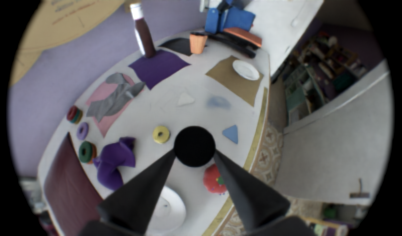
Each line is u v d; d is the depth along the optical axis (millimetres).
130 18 241
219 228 117
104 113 201
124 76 284
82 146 125
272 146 1133
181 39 477
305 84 1115
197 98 270
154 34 422
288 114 1423
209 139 139
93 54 202
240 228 575
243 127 244
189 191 158
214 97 279
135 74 293
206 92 285
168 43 436
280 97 1703
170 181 163
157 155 185
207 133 143
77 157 121
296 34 369
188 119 236
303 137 809
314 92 1046
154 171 68
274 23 425
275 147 1129
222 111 259
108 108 211
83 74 200
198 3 469
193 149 129
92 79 253
